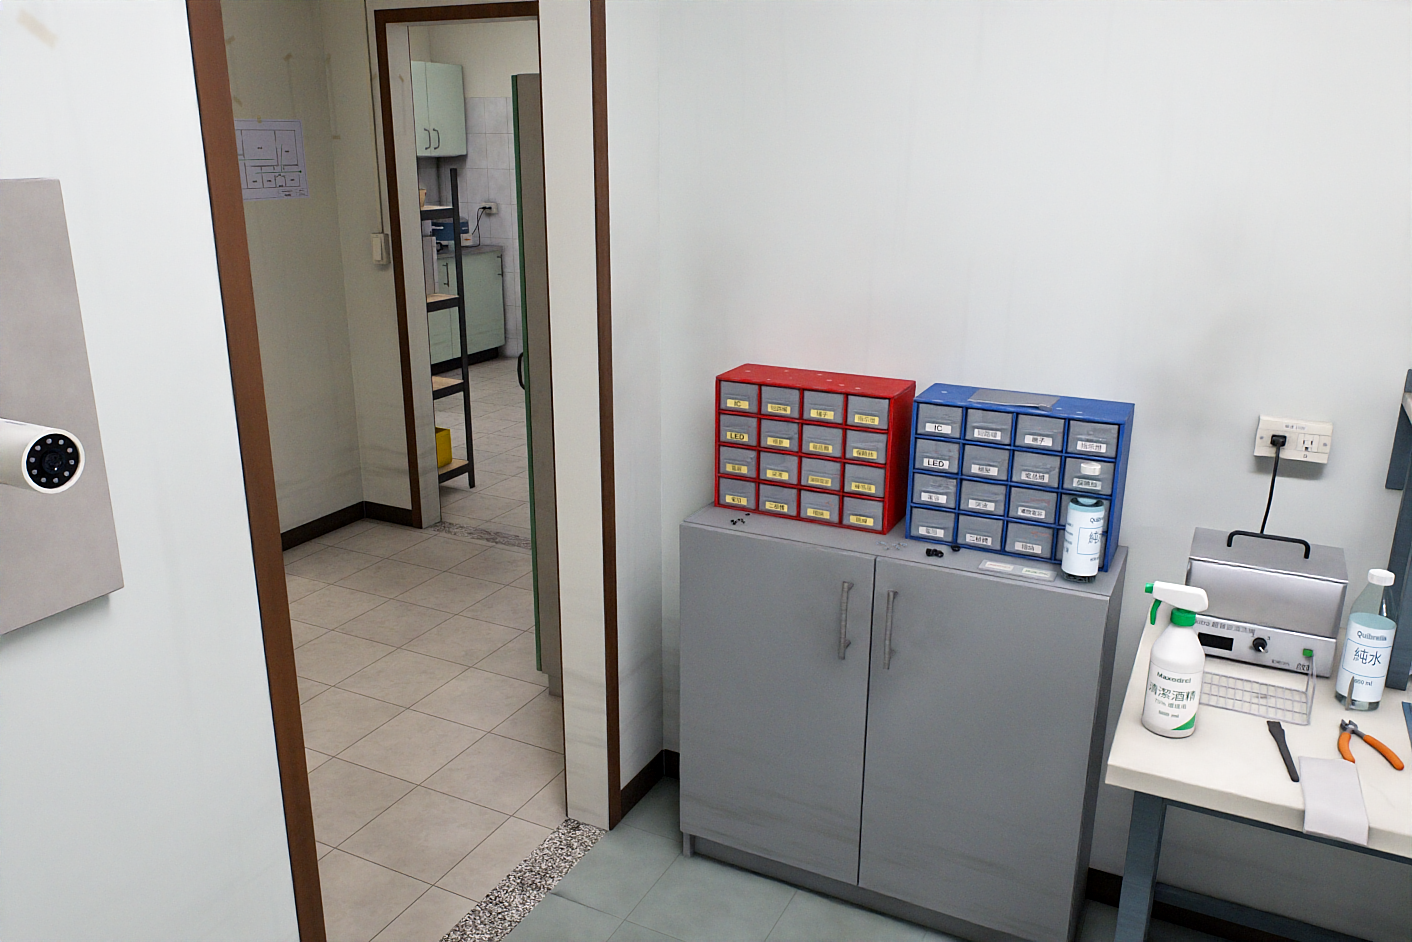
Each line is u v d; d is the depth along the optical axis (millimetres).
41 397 1251
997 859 2217
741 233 2448
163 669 1484
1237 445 2099
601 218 2297
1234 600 1867
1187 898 2261
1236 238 2010
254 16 4040
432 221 7915
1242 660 1887
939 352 2314
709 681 2428
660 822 2745
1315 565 1845
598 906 2446
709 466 2640
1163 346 2113
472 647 3674
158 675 1478
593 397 2402
